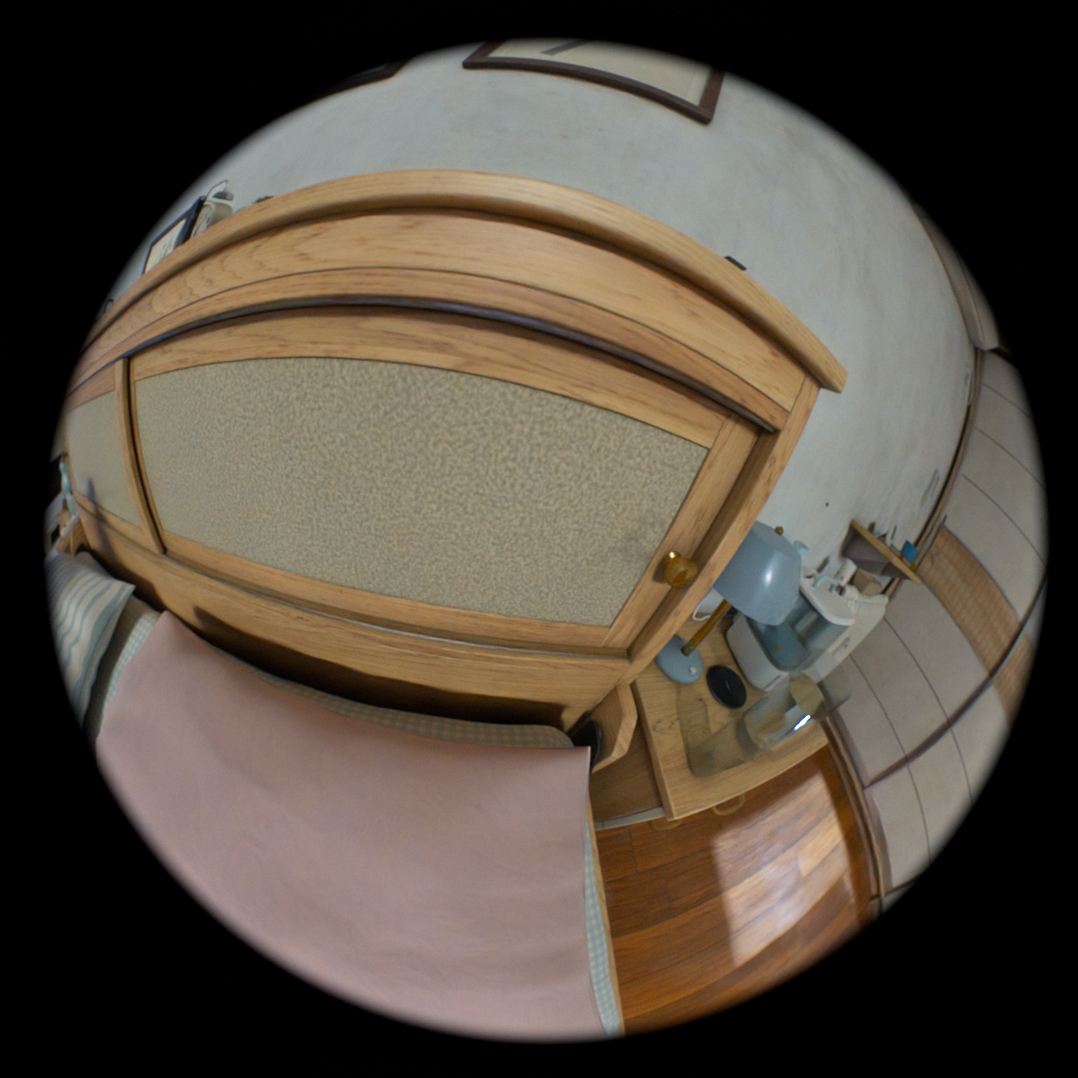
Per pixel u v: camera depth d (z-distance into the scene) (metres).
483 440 0.211
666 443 0.222
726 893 0.359
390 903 0.081
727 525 0.251
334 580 0.274
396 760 0.195
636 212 0.094
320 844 0.097
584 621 0.339
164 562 0.199
